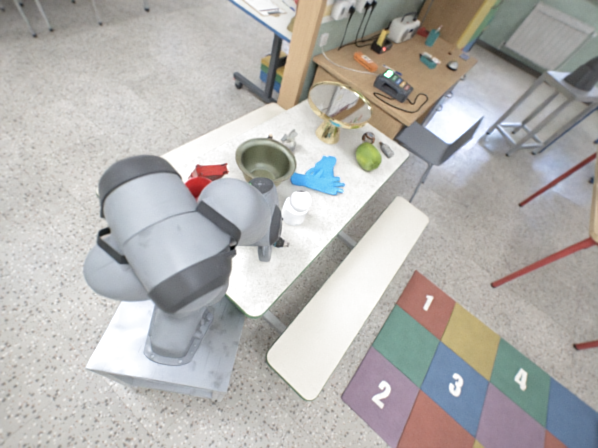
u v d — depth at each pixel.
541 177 3.074
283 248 1.042
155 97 2.253
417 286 1.891
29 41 2.229
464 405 1.546
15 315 1.279
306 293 1.677
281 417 1.314
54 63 2.172
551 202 2.857
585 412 1.708
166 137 2.058
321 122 1.516
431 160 2.015
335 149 1.423
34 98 1.949
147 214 0.345
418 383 1.547
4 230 1.456
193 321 0.848
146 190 0.354
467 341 1.762
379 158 1.318
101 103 2.077
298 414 1.338
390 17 2.248
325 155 1.380
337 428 1.346
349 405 1.404
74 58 2.257
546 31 4.334
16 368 1.187
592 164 3.520
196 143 1.575
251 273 0.958
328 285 1.307
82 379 1.214
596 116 4.419
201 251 0.360
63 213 1.573
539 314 2.035
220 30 3.063
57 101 1.985
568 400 1.721
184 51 2.688
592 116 4.383
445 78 2.038
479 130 3.309
